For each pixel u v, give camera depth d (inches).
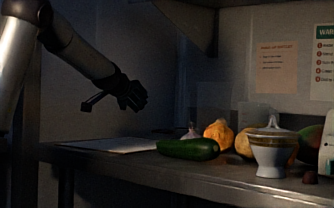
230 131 50.33
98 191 63.98
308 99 59.54
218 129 49.92
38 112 57.60
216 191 38.30
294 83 60.71
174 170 41.18
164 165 42.91
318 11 58.69
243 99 65.69
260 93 63.96
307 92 59.62
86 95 62.04
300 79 60.23
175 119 72.60
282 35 61.85
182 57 72.57
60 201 54.79
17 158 57.08
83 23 61.25
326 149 37.79
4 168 59.11
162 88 70.69
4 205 59.11
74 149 50.74
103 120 63.99
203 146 43.72
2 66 40.30
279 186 35.64
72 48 46.81
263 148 38.08
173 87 72.14
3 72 40.26
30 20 41.16
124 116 66.28
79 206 62.12
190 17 65.26
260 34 63.95
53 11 43.59
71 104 60.63
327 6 57.95
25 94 56.39
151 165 42.97
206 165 43.67
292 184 36.53
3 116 40.26
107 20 63.67
